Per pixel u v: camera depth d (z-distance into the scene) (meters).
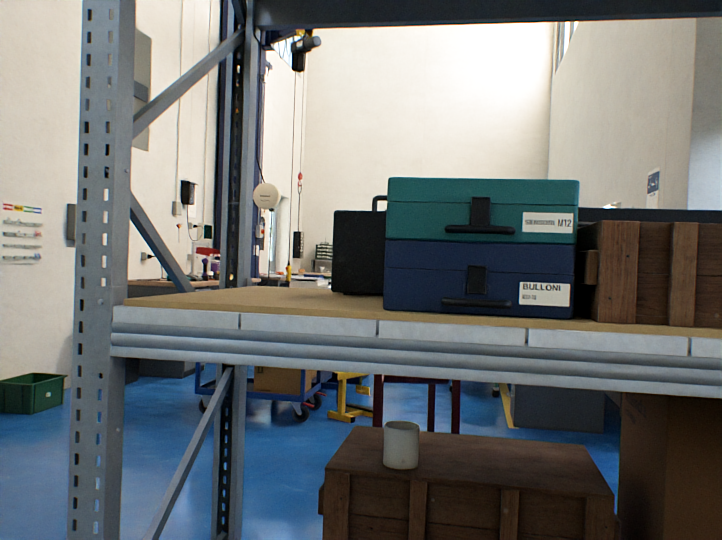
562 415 4.564
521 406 4.613
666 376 1.215
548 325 1.265
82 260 1.457
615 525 1.638
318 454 3.801
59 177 5.138
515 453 1.946
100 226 1.423
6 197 4.570
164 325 1.395
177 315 1.386
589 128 7.431
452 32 11.834
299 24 2.218
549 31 11.531
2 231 4.528
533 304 1.318
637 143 5.175
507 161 11.685
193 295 1.633
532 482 1.692
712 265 1.249
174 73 6.992
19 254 4.705
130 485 3.189
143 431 4.152
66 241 5.258
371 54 12.104
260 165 8.334
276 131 10.603
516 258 1.323
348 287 1.901
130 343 1.409
